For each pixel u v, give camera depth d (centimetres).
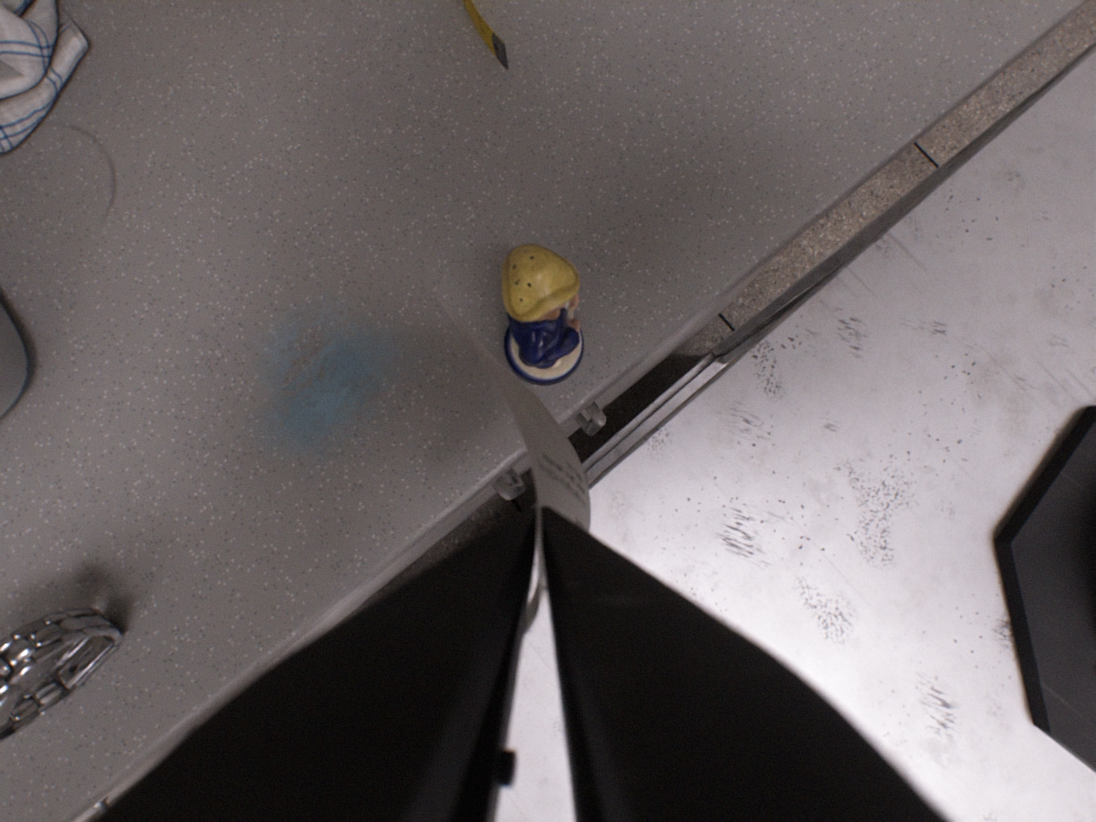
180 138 30.7
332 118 30.6
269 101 30.8
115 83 31.1
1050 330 25.7
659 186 29.8
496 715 6.9
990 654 24.0
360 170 30.2
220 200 30.2
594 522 25.0
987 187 26.6
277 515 28.0
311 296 29.4
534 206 29.8
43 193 30.4
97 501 28.2
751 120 30.2
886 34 30.7
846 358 25.7
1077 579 23.5
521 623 8.4
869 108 30.2
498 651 6.3
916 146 125.1
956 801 23.3
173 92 31.0
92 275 29.8
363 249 29.7
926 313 25.9
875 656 24.1
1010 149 26.9
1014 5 30.8
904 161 124.7
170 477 28.3
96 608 27.6
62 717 27.0
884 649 24.1
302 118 30.7
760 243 29.3
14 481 28.4
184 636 27.3
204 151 30.5
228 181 30.3
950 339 25.8
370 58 31.1
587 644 5.1
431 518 27.8
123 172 30.5
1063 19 31.5
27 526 28.1
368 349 29.0
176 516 28.1
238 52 31.3
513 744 23.9
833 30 30.8
